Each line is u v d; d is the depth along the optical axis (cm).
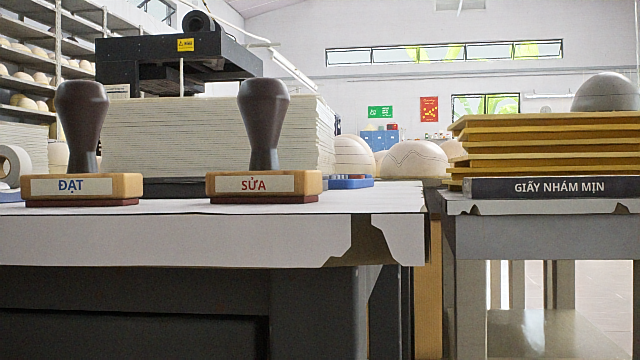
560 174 110.8
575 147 109.7
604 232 81.8
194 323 28.5
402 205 29.9
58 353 29.5
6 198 44.1
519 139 110.0
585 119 109.2
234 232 25.0
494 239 84.0
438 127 1485.2
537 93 1432.0
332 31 1521.4
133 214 27.1
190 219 25.3
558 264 134.9
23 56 614.6
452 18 1477.8
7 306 30.0
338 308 27.0
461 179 114.7
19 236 26.5
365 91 1510.6
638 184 81.9
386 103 1503.3
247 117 34.6
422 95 1490.2
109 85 413.5
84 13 766.5
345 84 1517.8
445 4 1487.6
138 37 410.7
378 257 25.6
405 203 32.0
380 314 78.4
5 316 29.9
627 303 353.8
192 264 25.3
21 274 29.8
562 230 82.6
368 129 1470.5
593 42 1429.5
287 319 27.4
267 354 29.8
